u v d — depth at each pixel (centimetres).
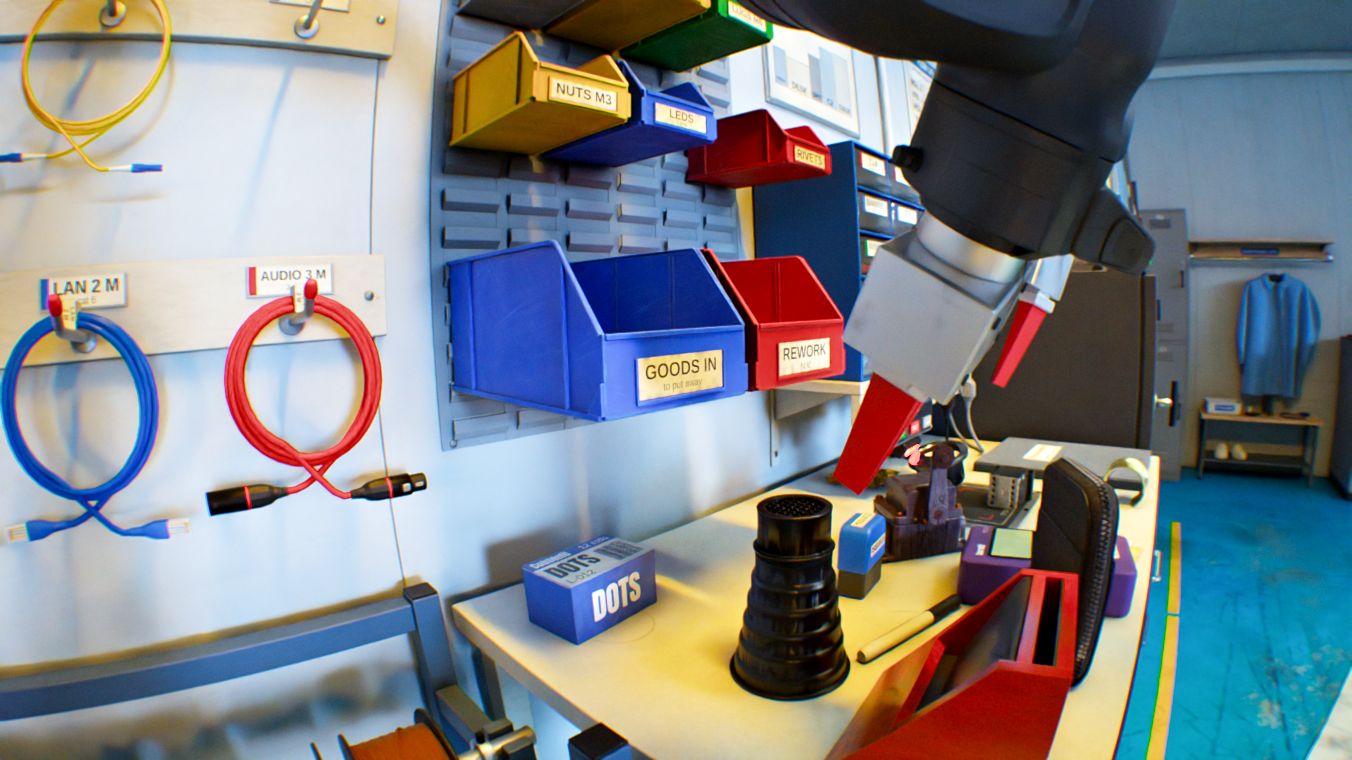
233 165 39.4
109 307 31.6
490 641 47.0
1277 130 254.4
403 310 52.1
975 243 23.0
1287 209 259.0
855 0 14.8
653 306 55.1
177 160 35.6
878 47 16.5
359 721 47.3
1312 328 246.3
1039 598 29.5
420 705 52.4
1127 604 40.4
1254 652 124.0
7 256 25.3
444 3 51.5
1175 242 293.7
